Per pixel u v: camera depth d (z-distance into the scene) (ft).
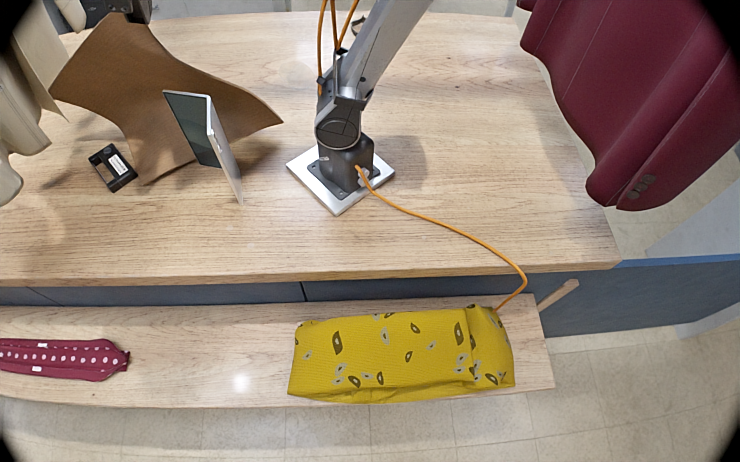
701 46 0.919
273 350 2.229
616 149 1.367
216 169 1.976
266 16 2.716
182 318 2.296
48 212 1.807
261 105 1.912
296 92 2.292
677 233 4.699
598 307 3.170
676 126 0.990
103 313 2.280
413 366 2.018
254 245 1.764
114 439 3.845
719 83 0.783
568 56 1.694
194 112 1.614
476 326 2.172
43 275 1.635
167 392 2.077
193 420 4.017
